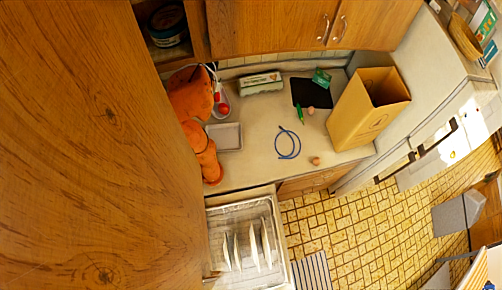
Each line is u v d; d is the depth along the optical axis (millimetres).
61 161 70
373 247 1771
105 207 105
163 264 181
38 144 54
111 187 116
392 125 989
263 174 1073
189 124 579
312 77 1332
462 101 495
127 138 151
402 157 952
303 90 1280
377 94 1040
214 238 940
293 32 680
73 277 61
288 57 1225
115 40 134
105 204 106
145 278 137
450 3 818
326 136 1171
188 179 376
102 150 111
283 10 595
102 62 115
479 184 1690
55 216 59
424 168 1572
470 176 2094
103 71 117
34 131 51
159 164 225
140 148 176
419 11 622
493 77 506
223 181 1050
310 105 1240
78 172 83
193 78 593
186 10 539
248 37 665
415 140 822
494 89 481
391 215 1893
